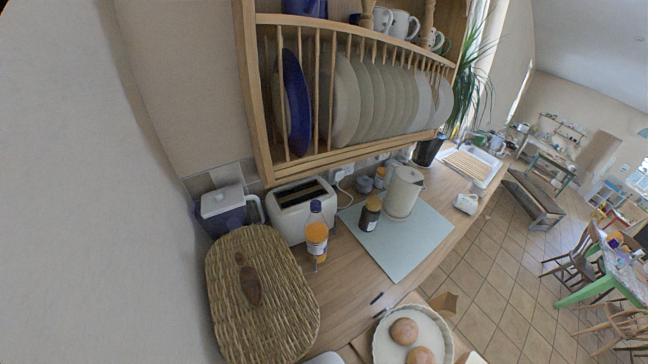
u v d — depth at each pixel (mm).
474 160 1268
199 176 477
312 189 621
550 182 2572
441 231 706
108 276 112
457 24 415
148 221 235
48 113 61
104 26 120
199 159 454
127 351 88
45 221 55
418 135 645
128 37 183
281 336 266
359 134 421
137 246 184
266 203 573
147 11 176
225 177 533
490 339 857
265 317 290
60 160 78
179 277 272
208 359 214
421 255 613
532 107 3368
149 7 173
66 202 81
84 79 105
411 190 637
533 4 832
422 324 400
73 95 91
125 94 207
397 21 343
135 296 141
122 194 180
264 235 454
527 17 973
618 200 1569
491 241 1645
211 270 354
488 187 1021
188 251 361
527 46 1456
